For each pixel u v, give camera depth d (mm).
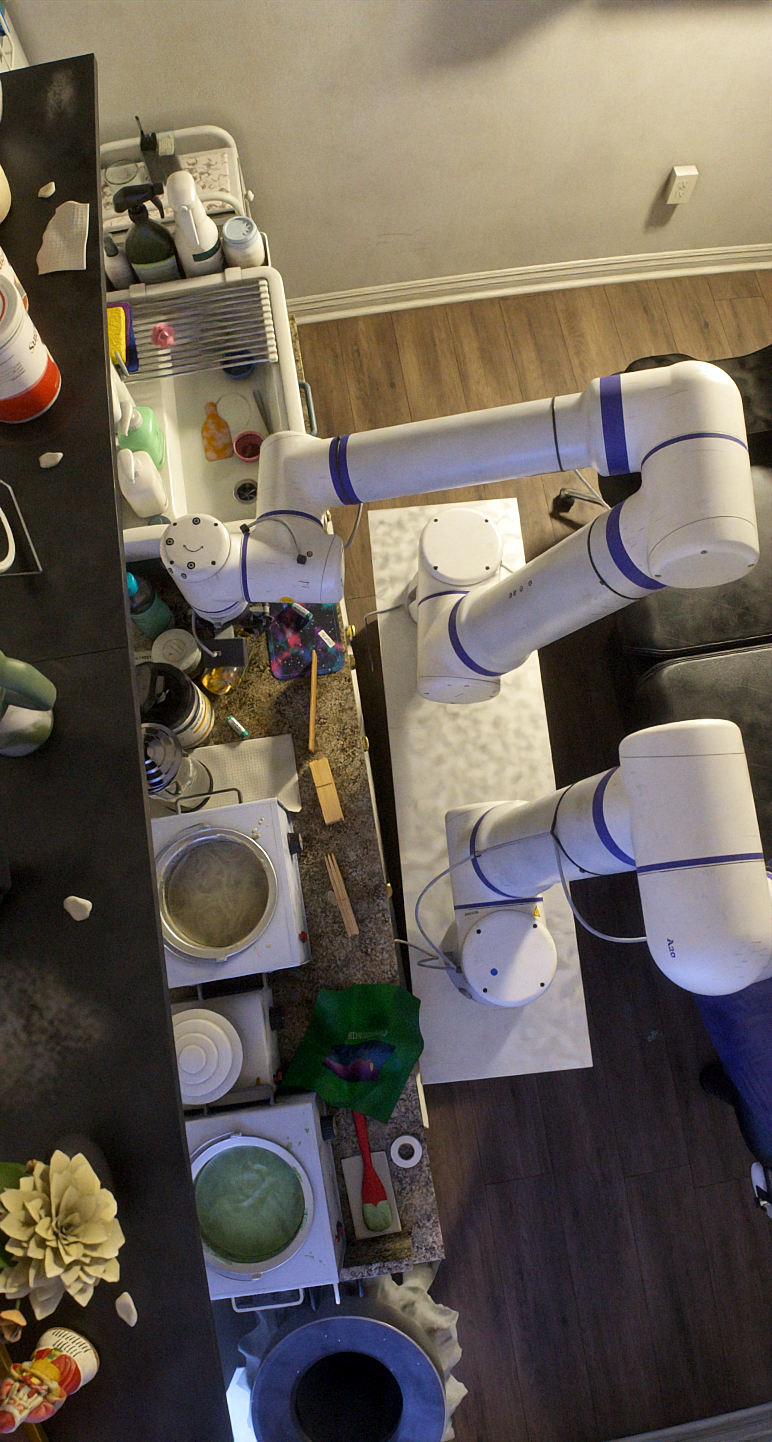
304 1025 1385
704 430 1004
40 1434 688
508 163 2259
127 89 1846
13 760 838
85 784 832
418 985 1641
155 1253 735
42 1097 766
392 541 1850
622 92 2068
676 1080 2216
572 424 1083
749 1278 2098
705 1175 2160
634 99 2094
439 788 1727
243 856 1324
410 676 1781
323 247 2466
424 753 1744
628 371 1769
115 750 839
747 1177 2157
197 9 1686
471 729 1754
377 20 1787
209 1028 1218
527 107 2083
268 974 1403
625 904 2320
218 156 2006
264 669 1521
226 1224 1190
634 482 1873
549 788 1726
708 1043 2237
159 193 1353
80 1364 689
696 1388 2035
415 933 1663
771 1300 2084
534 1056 1611
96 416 924
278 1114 1200
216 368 1444
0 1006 784
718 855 850
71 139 1020
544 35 1880
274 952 1250
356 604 2520
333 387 2685
